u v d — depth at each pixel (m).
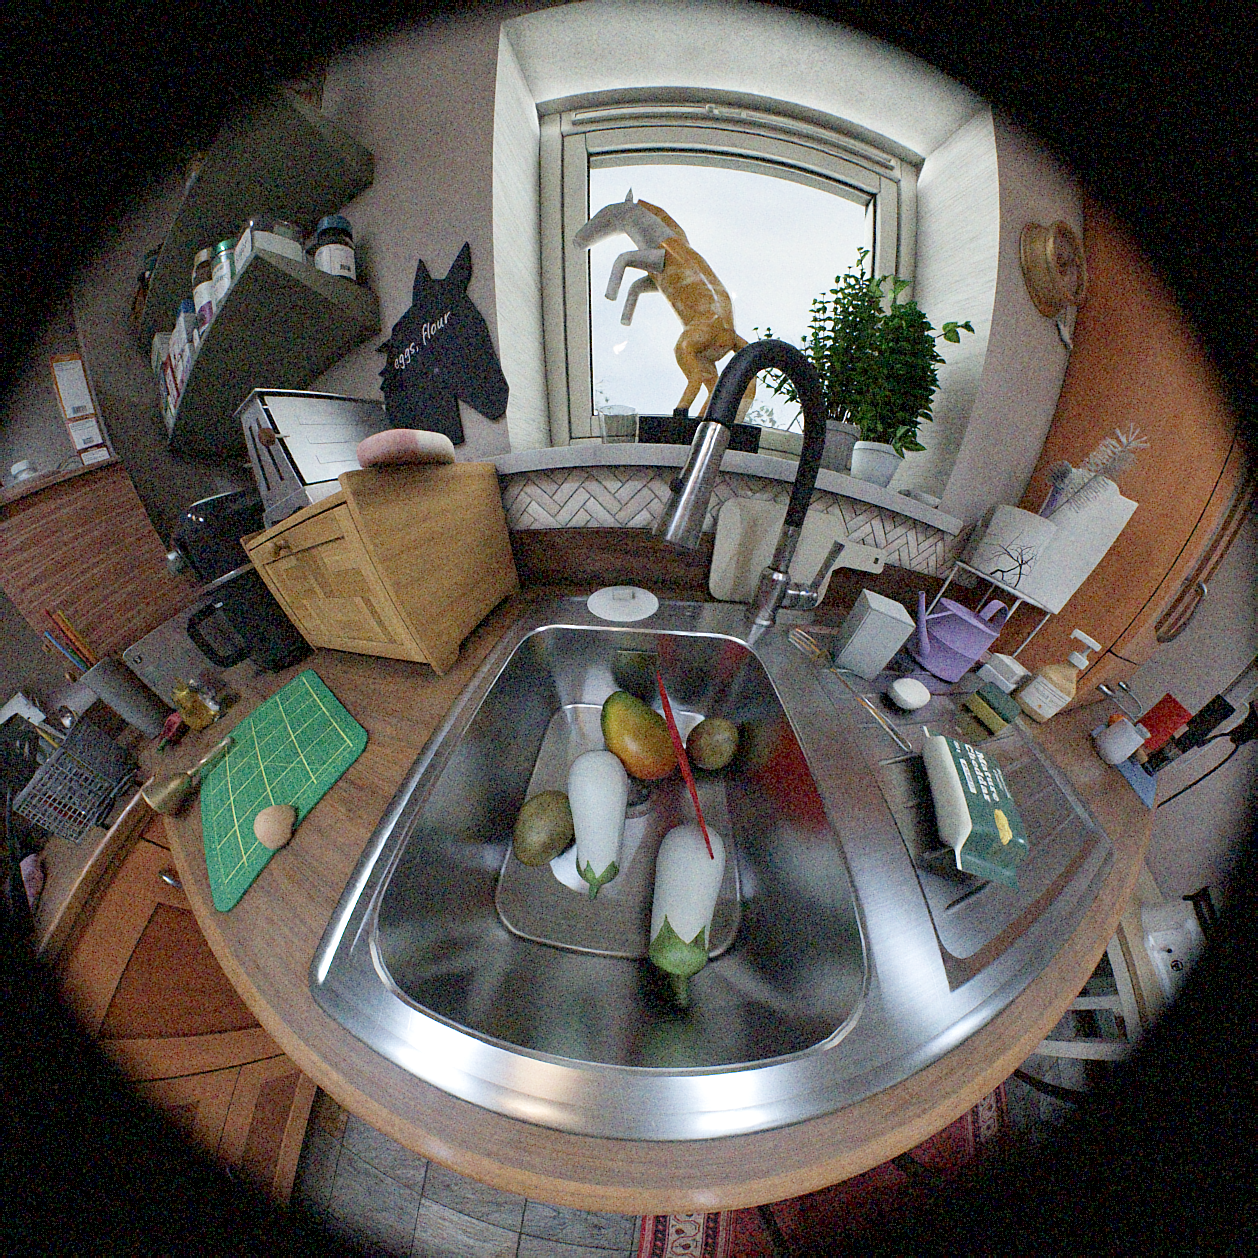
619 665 0.359
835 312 0.135
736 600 0.388
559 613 0.355
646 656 0.336
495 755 0.238
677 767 0.327
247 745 0.127
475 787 0.199
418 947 0.079
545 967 0.114
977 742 0.133
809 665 0.265
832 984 0.053
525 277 0.179
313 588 0.188
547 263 0.190
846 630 0.262
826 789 0.141
